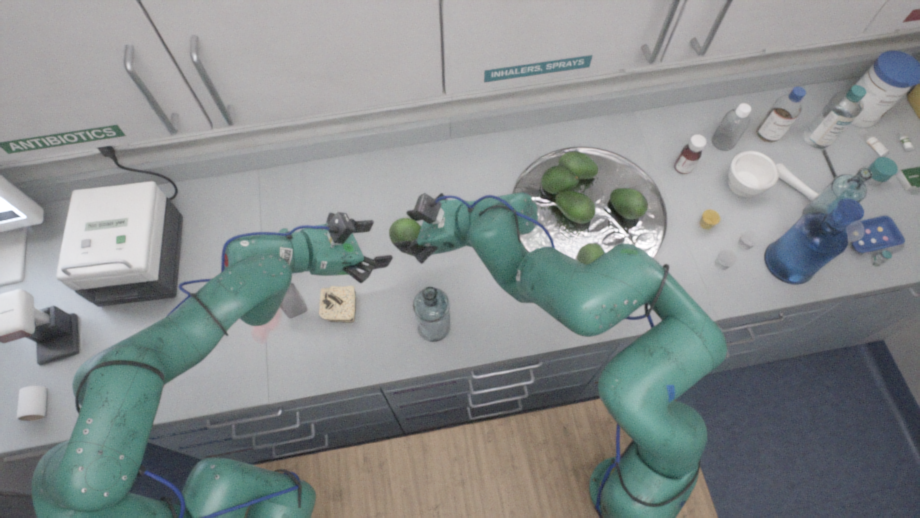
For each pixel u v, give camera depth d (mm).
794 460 2007
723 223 1396
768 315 1456
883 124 1528
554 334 1273
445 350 1257
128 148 1273
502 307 1301
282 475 884
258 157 1429
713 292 1316
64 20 665
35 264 1354
